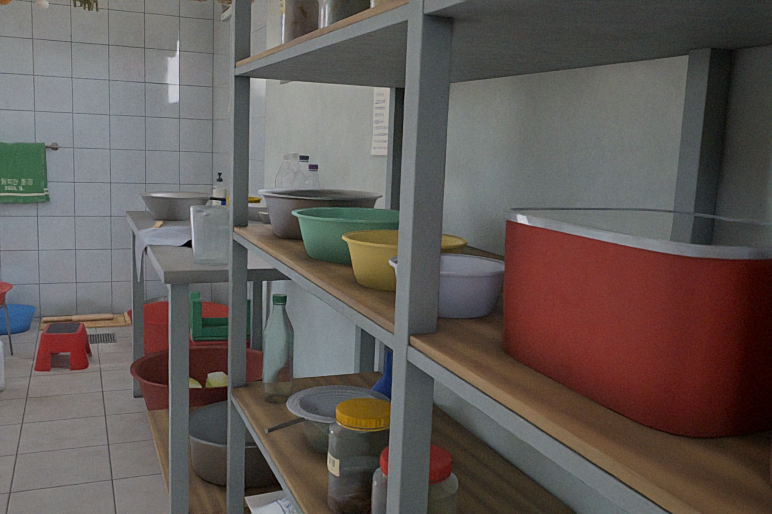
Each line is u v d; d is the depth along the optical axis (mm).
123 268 4567
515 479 1398
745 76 957
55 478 2444
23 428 2836
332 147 2493
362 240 1195
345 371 2413
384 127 2071
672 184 1077
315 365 2718
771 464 489
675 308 564
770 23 759
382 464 1058
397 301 868
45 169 4278
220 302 4499
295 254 1390
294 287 2961
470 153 1625
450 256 1059
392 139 1903
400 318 861
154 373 3110
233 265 1792
